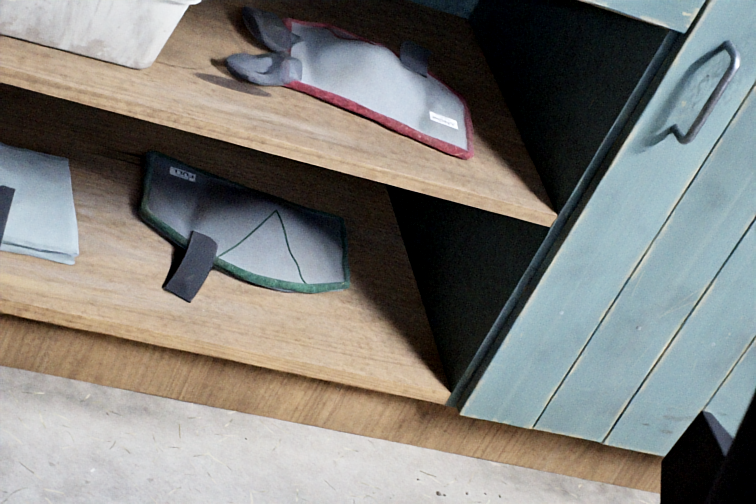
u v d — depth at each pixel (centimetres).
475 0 210.0
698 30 161.5
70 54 159.5
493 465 202.9
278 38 178.0
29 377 179.5
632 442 198.6
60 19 156.1
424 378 190.6
